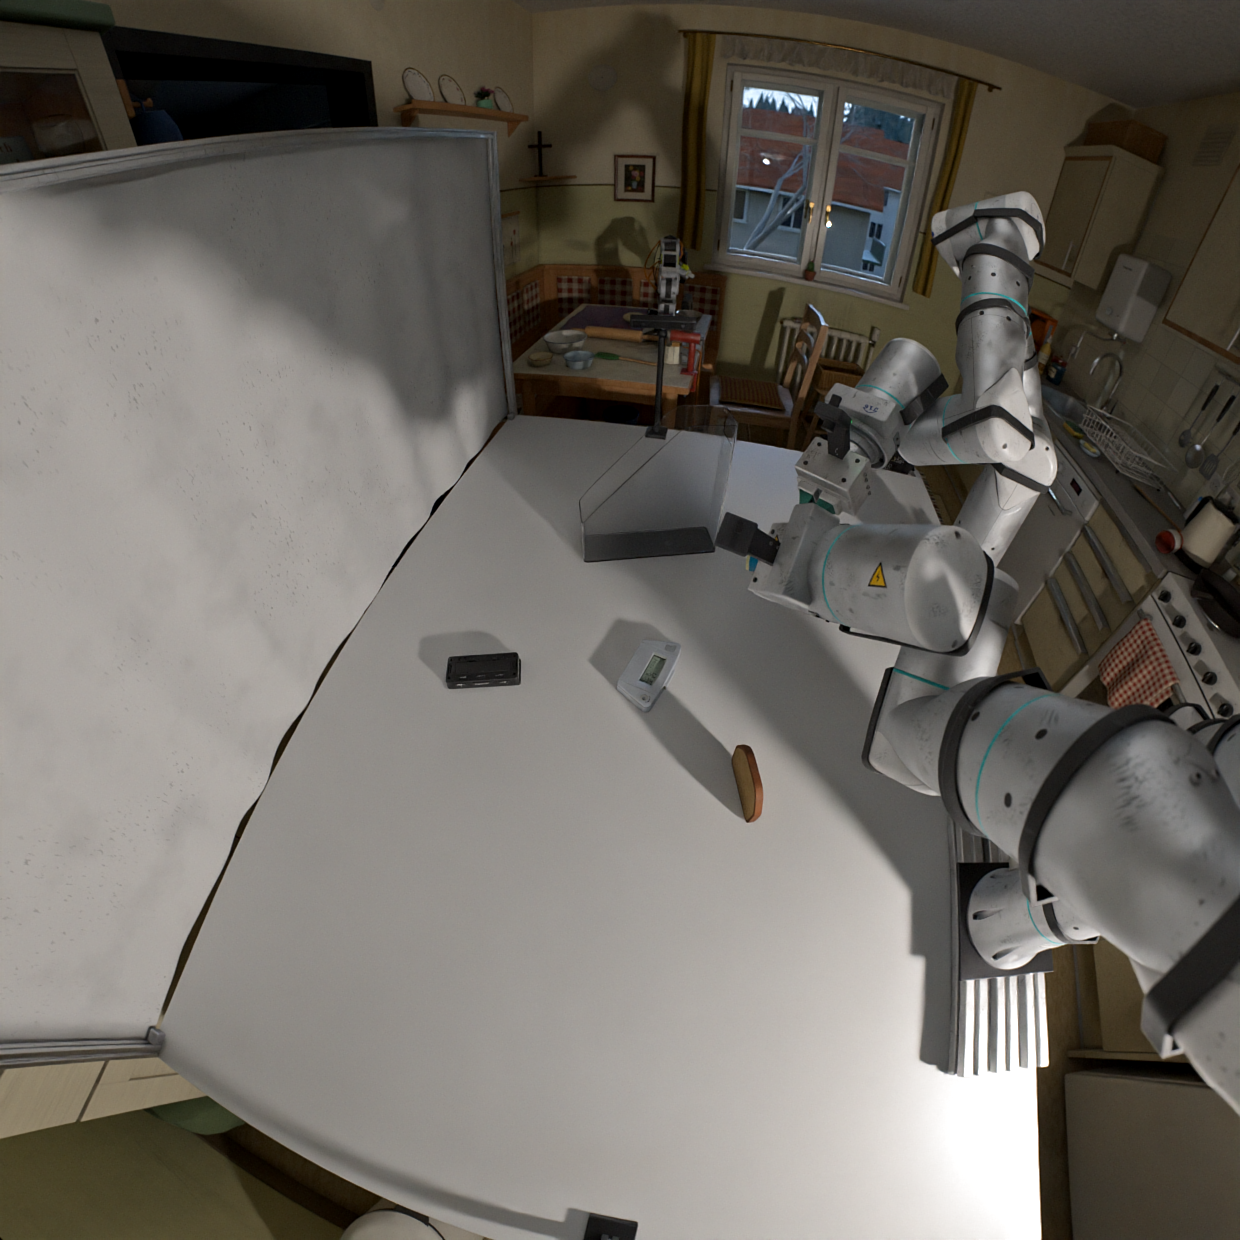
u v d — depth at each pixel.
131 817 0.416
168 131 0.397
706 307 2.746
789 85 1.700
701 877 0.645
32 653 0.295
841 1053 0.458
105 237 0.267
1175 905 0.096
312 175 0.502
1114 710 0.166
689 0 1.382
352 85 0.961
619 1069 0.460
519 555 1.075
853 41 1.401
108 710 0.395
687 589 1.019
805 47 1.491
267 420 0.602
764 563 0.572
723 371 3.100
